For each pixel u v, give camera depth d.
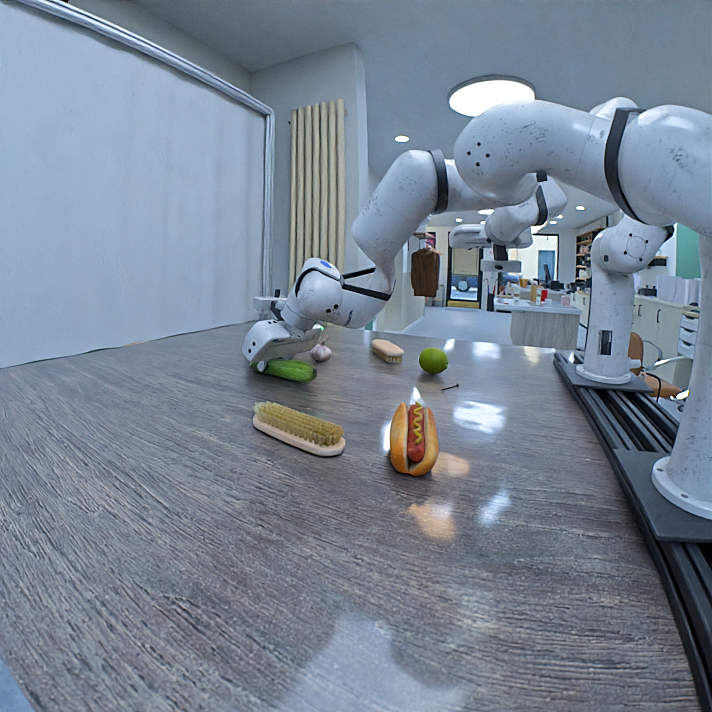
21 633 0.148
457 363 0.854
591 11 0.910
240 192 1.419
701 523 0.141
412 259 5.745
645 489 0.214
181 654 0.161
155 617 0.189
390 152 3.364
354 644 0.169
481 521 0.280
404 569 0.236
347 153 1.630
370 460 0.423
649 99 1.346
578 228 7.155
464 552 0.243
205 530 0.293
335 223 1.613
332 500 0.343
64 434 0.453
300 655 0.164
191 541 0.276
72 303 0.869
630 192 0.206
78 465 0.380
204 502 0.337
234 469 0.406
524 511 0.280
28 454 0.384
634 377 0.517
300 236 1.710
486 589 0.197
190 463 0.414
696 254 2.196
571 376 0.577
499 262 0.673
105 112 0.906
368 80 1.955
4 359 0.715
